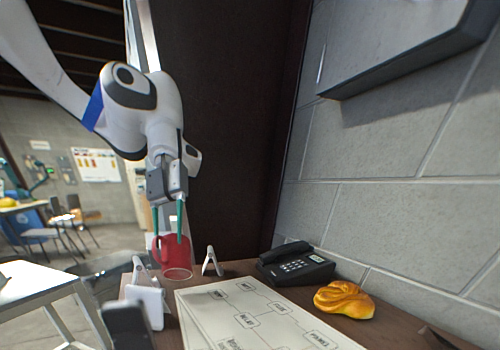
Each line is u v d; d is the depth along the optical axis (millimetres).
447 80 352
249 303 500
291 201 777
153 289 384
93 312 797
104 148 4636
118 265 1804
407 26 326
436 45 316
